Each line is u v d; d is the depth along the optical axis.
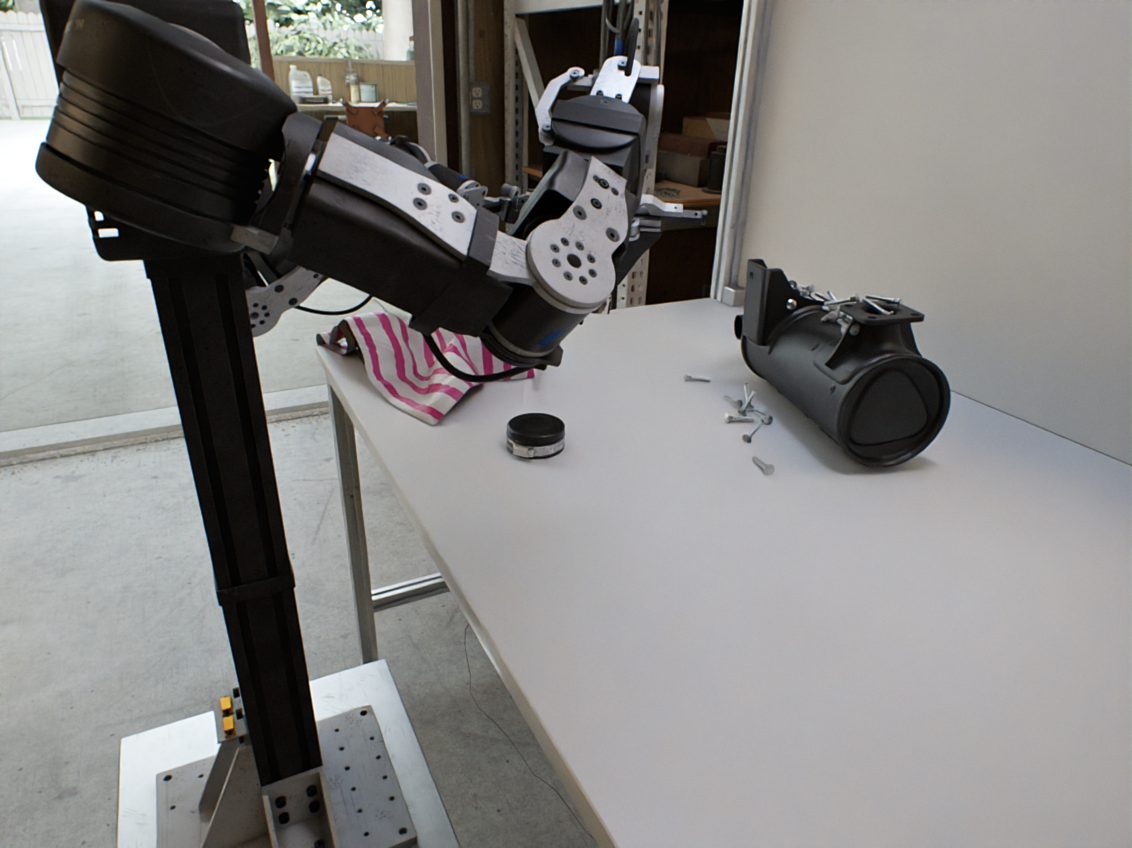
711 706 0.591
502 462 0.943
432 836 0.787
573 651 0.642
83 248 5.054
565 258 0.441
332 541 2.077
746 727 0.573
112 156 0.345
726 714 0.584
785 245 1.486
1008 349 1.115
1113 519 0.867
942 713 0.593
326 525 2.147
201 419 0.583
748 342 1.167
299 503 2.248
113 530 2.090
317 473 2.415
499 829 1.310
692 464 0.955
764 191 1.511
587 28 2.746
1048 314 1.054
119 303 3.976
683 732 0.567
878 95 1.236
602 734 0.563
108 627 1.738
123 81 0.334
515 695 0.619
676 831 0.493
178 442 2.576
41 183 7.439
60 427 2.649
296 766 0.755
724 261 1.599
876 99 1.241
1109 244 0.970
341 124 0.410
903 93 1.195
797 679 0.621
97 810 1.318
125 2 0.443
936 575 0.758
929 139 1.169
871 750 0.558
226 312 0.560
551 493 0.879
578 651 0.642
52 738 1.453
